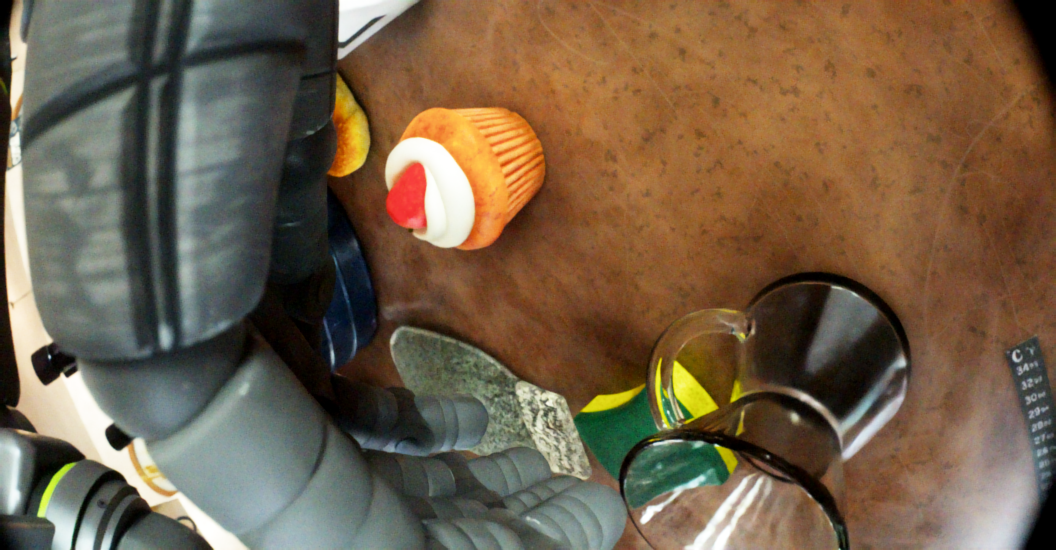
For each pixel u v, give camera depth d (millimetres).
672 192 225
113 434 453
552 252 301
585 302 302
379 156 387
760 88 171
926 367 163
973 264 133
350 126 364
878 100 139
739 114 183
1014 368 127
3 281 142
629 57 205
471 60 271
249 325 62
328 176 472
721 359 248
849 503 220
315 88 69
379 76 338
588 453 378
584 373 335
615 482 372
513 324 365
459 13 259
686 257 236
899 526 197
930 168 134
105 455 6721
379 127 368
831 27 138
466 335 421
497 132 247
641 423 272
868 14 125
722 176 203
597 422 301
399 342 505
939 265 145
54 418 5259
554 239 295
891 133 141
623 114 223
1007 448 136
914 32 116
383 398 97
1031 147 97
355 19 259
